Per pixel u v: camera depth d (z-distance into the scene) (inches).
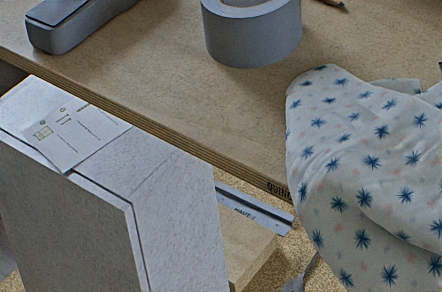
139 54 35.61
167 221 51.55
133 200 48.46
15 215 58.02
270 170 29.63
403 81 32.04
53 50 35.77
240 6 36.51
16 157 53.54
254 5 36.64
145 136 52.56
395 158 27.24
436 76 32.67
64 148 52.37
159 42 36.13
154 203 50.00
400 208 25.92
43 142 52.98
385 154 27.40
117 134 52.89
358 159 27.14
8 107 56.05
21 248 60.14
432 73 32.83
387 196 26.23
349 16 36.25
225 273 58.78
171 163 50.49
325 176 27.08
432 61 33.39
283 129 31.19
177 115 32.37
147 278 51.62
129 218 48.56
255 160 30.09
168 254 52.56
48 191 52.95
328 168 27.15
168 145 51.72
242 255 62.05
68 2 36.51
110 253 51.60
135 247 49.74
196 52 35.33
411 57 33.71
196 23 36.95
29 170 53.24
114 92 33.81
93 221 51.00
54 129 53.85
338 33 35.40
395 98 29.05
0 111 55.81
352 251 26.87
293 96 31.20
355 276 27.02
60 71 35.22
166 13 37.77
